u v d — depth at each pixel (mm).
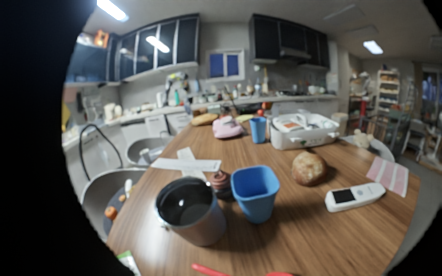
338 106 2298
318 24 1659
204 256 78
